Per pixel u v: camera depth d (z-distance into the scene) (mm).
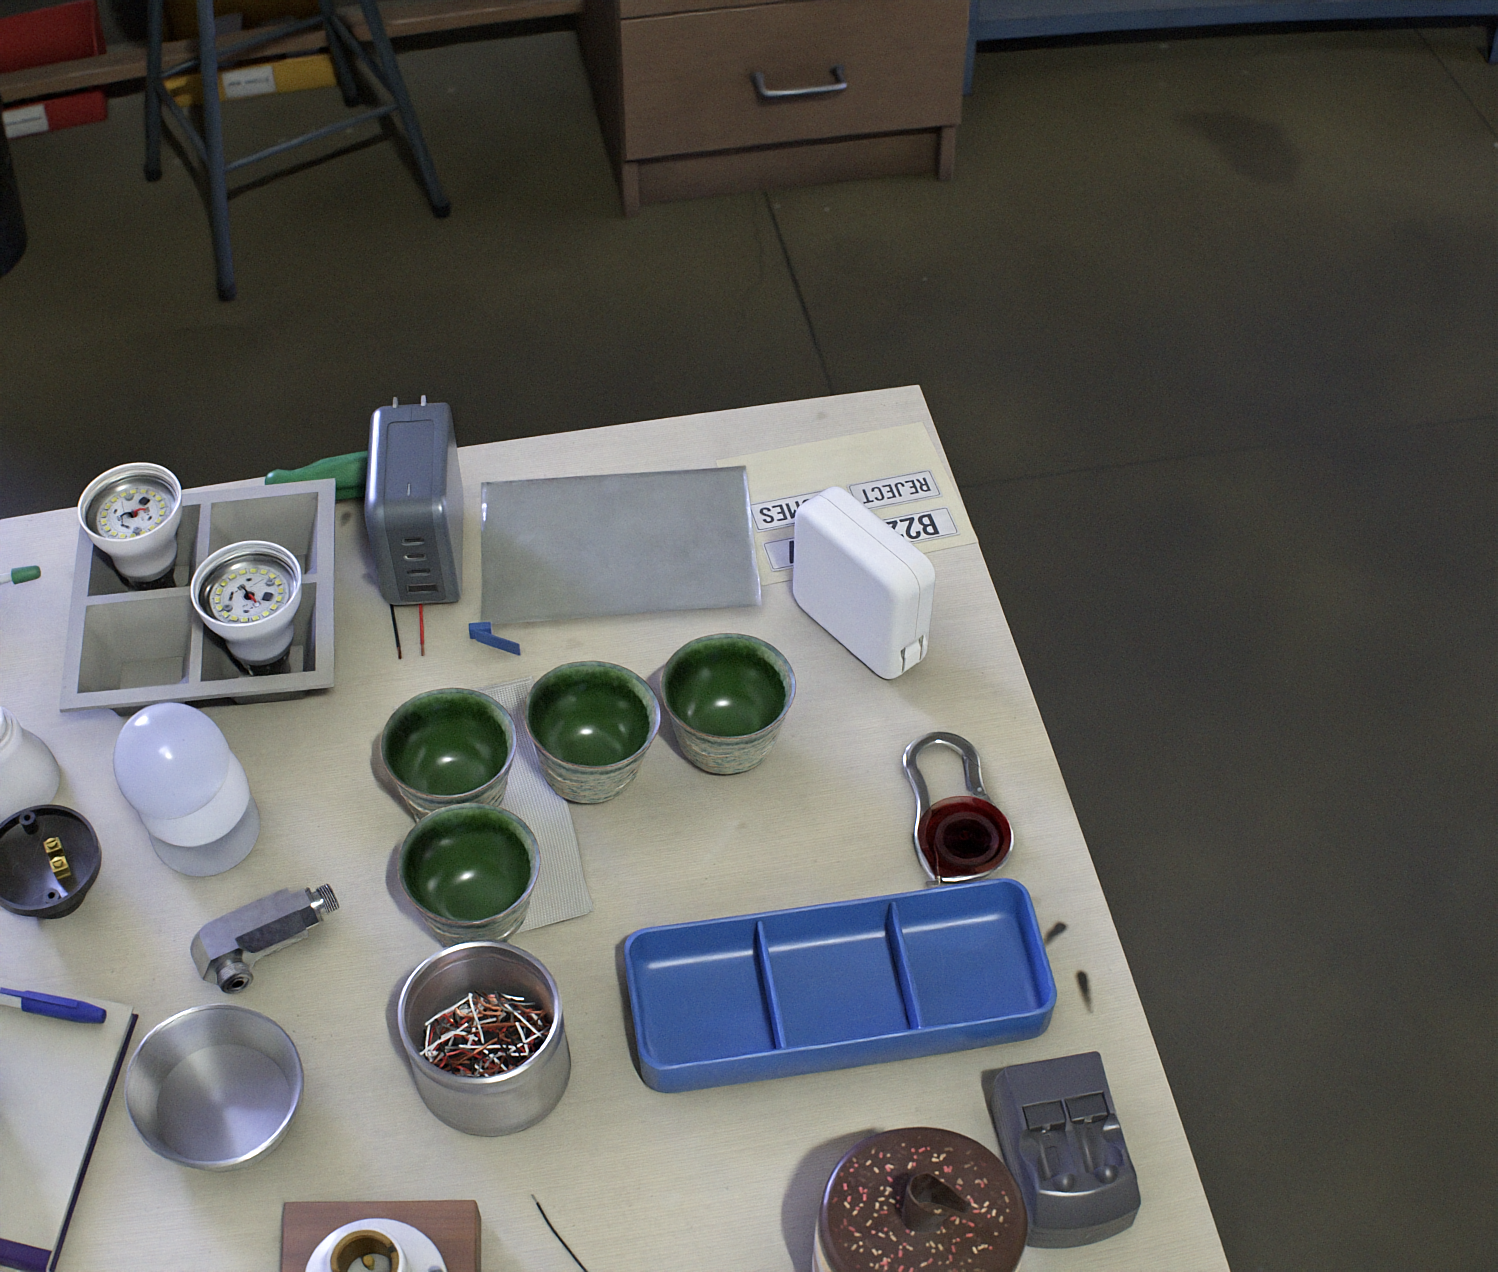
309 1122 890
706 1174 877
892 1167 799
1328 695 2007
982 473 2203
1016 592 2094
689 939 934
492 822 940
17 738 976
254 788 1009
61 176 2566
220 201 2304
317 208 2505
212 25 2165
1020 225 2481
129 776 917
